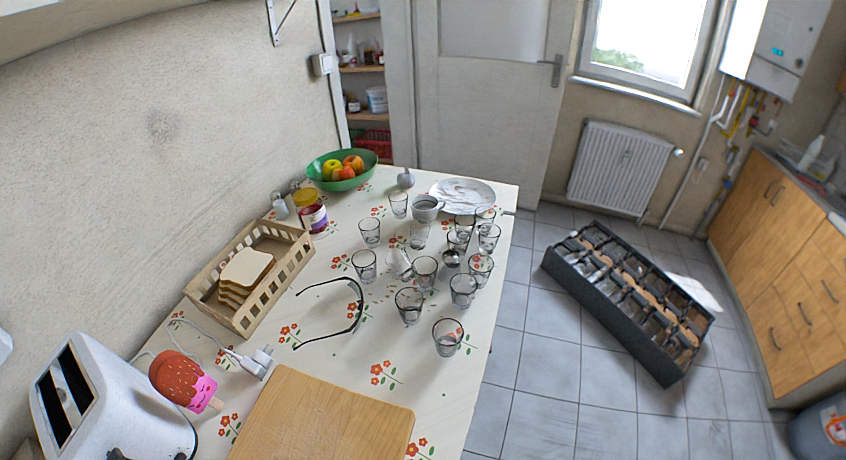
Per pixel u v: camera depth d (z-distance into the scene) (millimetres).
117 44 272
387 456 321
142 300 450
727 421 748
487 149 1801
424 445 348
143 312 453
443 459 332
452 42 1431
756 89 782
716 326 1129
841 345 386
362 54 2139
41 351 226
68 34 172
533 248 1692
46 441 129
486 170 1907
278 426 345
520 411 1004
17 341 184
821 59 515
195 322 499
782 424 610
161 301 498
